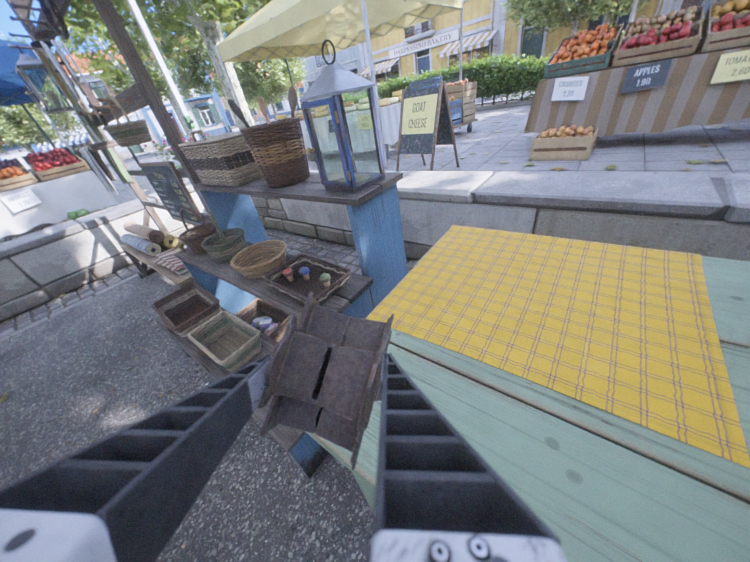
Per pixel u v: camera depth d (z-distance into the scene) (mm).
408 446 87
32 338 1921
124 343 1683
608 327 403
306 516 817
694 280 447
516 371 371
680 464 264
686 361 342
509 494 67
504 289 510
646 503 247
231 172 1089
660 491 251
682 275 460
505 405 339
